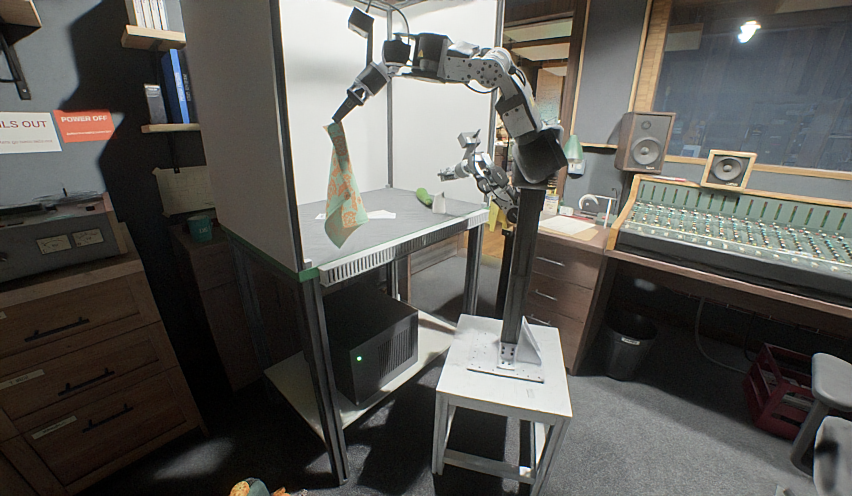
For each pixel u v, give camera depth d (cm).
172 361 102.3
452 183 140.4
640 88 176.4
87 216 78.3
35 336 70.5
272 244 75.1
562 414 83.7
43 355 75.1
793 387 112.6
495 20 104.6
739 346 175.6
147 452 101.5
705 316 185.1
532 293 160.7
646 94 175.3
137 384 95.0
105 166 114.9
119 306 87.4
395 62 61.6
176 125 112.7
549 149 63.1
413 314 125.8
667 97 584.0
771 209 119.3
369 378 114.9
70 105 102.3
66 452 83.6
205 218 115.7
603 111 189.9
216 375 153.7
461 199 139.6
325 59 120.0
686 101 572.5
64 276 74.4
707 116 557.0
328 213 70.3
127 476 102.4
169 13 116.6
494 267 287.4
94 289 81.1
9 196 96.0
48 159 101.5
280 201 65.4
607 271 144.1
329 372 86.8
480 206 130.3
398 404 142.8
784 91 476.2
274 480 106.2
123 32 107.8
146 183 127.3
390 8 133.1
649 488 103.3
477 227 131.1
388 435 126.9
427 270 280.9
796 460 70.9
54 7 92.4
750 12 419.0
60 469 83.2
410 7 127.9
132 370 93.5
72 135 104.8
